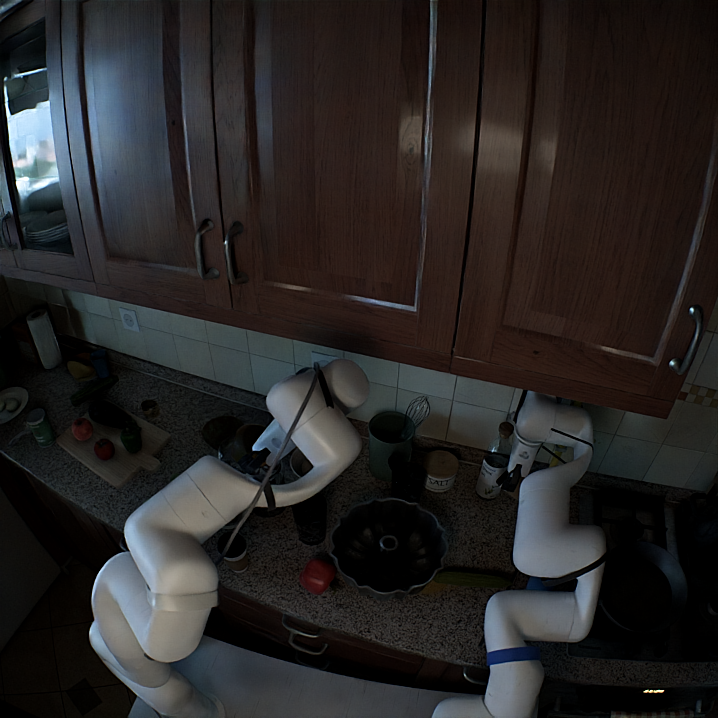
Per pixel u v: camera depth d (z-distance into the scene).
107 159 0.782
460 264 0.674
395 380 1.248
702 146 0.454
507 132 0.548
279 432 0.721
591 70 0.462
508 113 0.533
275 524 1.116
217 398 1.512
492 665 0.551
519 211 0.605
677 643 0.750
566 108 0.503
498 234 0.629
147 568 0.444
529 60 0.484
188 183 0.762
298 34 0.557
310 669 0.909
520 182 0.580
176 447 1.318
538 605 0.586
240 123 0.662
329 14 0.528
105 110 0.721
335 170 0.660
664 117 0.454
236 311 0.873
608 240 0.574
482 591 0.958
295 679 0.884
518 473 0.934
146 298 0.944
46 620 1.499
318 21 0.539
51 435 1.270
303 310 0.816
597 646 0.794
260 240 0.778
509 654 0.532
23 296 1.729
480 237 0.641
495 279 0.667
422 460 1.309
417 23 0.507
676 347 0.609
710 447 1.005
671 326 0.598
